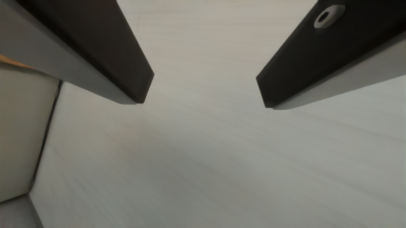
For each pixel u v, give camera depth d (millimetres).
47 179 412
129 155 230
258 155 136
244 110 142
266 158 132
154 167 202
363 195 101
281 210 126
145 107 213
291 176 122
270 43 132
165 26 196
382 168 97
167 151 191
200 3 169
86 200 298
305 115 118
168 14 194
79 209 312
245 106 142
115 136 250
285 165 125
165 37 196
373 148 99
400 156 93
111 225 252
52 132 398
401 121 93
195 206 169
